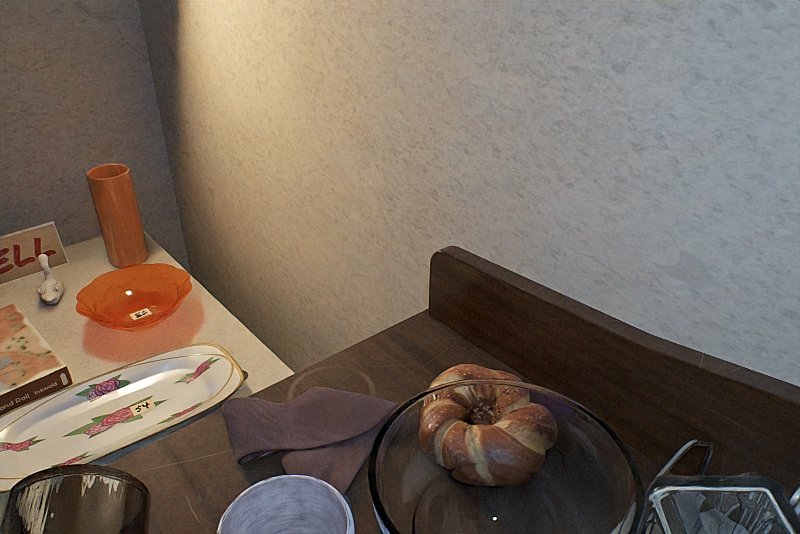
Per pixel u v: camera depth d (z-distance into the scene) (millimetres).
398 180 668
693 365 413
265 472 459
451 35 541
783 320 401
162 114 1157
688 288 446
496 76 518
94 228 1173
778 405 376
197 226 1211
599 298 511
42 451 699
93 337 892
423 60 578
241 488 446
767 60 359
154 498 439
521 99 506
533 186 526
